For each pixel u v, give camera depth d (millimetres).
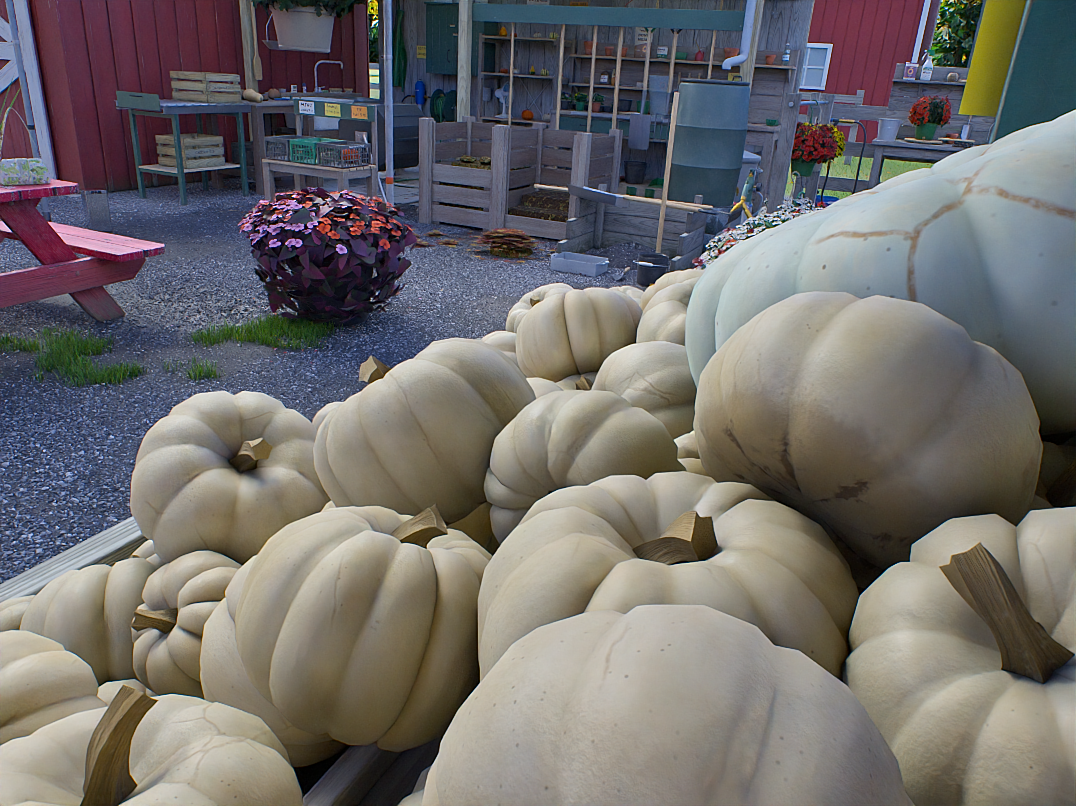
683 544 255
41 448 2728
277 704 282
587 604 233
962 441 243
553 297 705
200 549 494
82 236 4065
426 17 9365
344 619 270
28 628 490
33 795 208
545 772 142
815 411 259
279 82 9040
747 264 401
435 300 4724
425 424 385
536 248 6265
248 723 246
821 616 227
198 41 7958
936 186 338
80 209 6639
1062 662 193
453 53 9367
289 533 306
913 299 322
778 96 8221
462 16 7068
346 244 3827
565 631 166
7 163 3347
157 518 502
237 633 297
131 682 469
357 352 3813
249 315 4256
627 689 142
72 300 4318
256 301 4502
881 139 7538
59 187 3429
